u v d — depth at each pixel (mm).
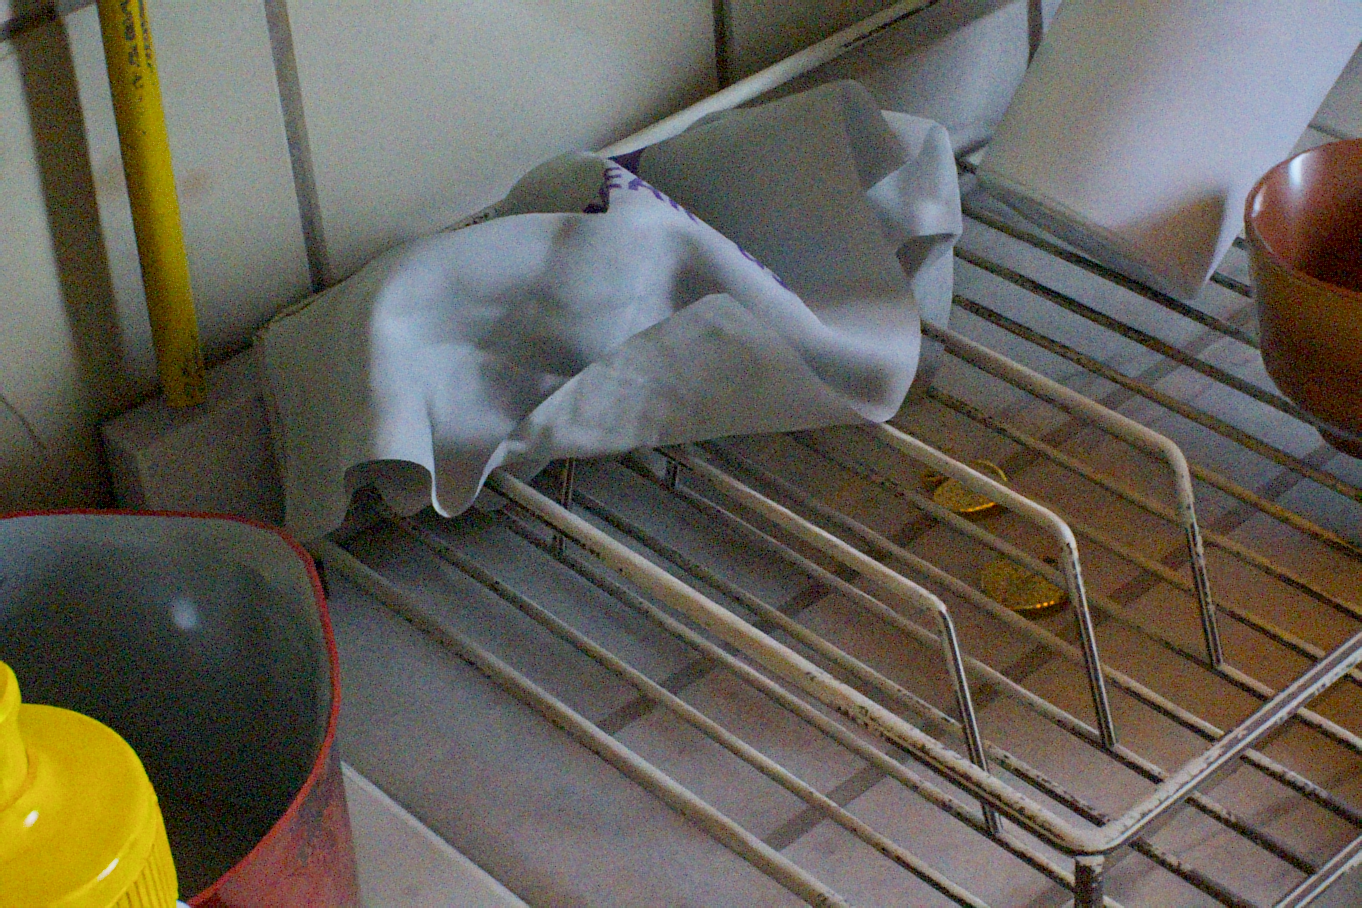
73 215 669
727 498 753
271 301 725
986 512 735
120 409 704
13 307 668
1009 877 626
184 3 667
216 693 621
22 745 370
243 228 708
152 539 602
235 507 715
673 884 632
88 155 665
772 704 681
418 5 718
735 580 723
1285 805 638
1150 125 720
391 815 636
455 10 728
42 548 607
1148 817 515
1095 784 649
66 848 367
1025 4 858
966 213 820
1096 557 720
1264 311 684
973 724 589
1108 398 778
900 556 685
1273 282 671
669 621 669
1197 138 721
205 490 705
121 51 635
